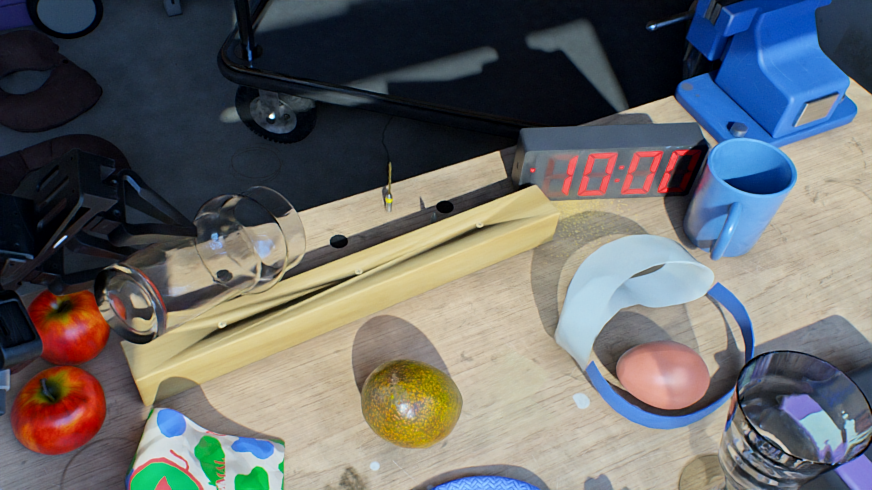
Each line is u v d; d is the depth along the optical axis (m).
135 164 2.124
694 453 0.741
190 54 2.394
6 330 0.537
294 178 2.124
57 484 0.697
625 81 1.965
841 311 0.844
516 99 1.909
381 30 2.037
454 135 2.251
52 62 2.264
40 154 2.032
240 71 1.929
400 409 0.665
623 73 1.982
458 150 2.216
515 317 0.819
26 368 0.760
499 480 0.700
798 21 0.961
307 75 1.922
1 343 0.530
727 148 0.853
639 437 0.747
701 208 0.851
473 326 0.810
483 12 2.101
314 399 0.753
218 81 2.332
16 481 0.697
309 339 0.792
